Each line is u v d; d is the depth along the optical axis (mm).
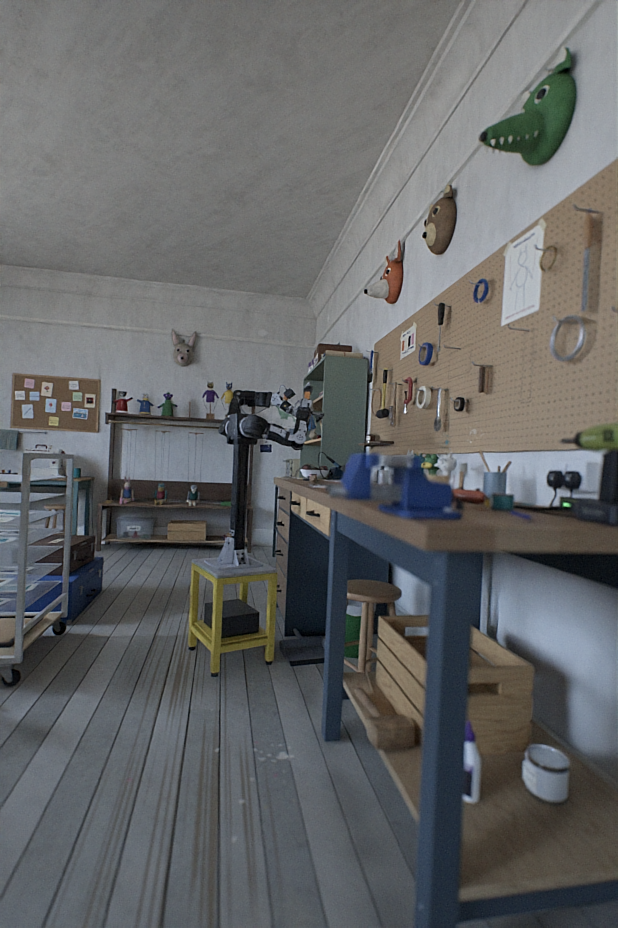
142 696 1896
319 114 2532
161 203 3488
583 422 1328
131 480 5112
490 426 1789
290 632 2628
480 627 1839
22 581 1923
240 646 2155
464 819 1014
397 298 2887
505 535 827
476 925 1001
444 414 2167
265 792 1376
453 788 837
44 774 1410
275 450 5471
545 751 1134
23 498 1919
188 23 2038
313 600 2650
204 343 5306
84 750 1533
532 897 889
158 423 5227
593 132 1370
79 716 1731
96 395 5094
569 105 1442
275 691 1987
